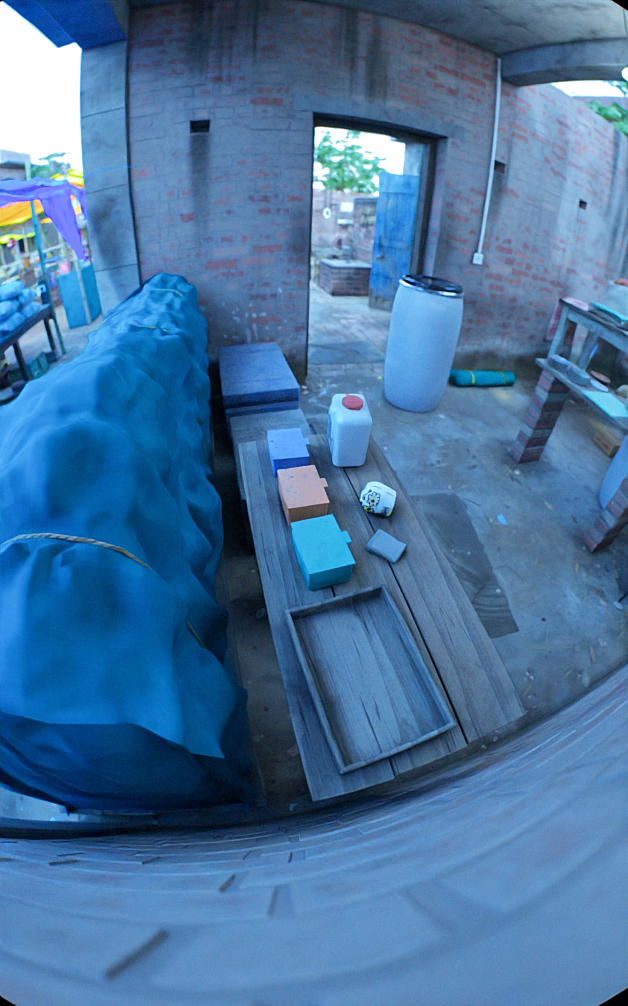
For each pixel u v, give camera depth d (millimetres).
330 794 438
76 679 337
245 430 1738
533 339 3001
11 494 429
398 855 170
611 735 210
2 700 278
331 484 936
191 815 864
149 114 1210
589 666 1214
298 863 213
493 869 93
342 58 1128
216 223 1863
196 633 713
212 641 918
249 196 1781
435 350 2237
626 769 114
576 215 2068
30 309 2712
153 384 804
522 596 1506
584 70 625
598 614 1401
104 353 807
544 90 1193
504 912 55
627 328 1956
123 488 555
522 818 142
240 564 1626
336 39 1006
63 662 338
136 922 88
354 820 429
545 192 1921
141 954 54
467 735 498
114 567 469
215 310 2288
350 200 6959
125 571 477
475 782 381
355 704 541
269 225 1953
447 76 1224
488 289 2560
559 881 57
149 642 452
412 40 1003
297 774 999
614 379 3477
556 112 1336
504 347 3016
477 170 1802
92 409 615
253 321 2414
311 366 3160
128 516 552
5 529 437
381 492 827
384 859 170
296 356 2693
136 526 587
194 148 1463
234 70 1112
